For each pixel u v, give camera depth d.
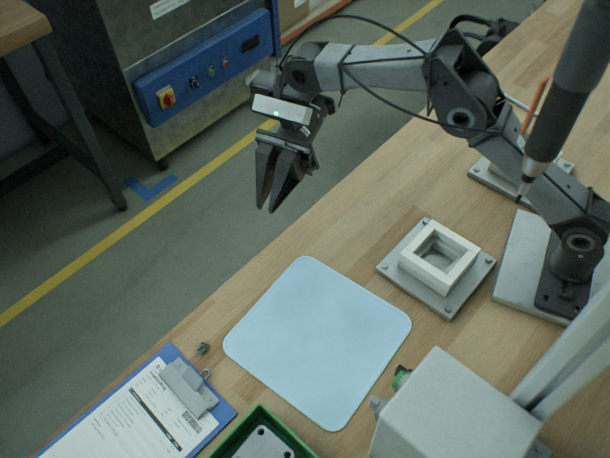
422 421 0.553
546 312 0.797
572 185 0.728
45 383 1.692
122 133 2.244
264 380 0.761
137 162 2.317
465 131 0.687
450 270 0.833
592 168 0.998
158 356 0.791
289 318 0.823
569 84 0.469
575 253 0.755
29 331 1.813
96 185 2.239
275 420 0.688
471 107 0.655
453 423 0.551
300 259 0.892
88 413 0.741
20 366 1.732
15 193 2.229
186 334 0.815
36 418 1.622
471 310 0.820
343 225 0.937
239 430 0.691
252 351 0.790
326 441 0.706
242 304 0.844
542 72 1.189
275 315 0.827
